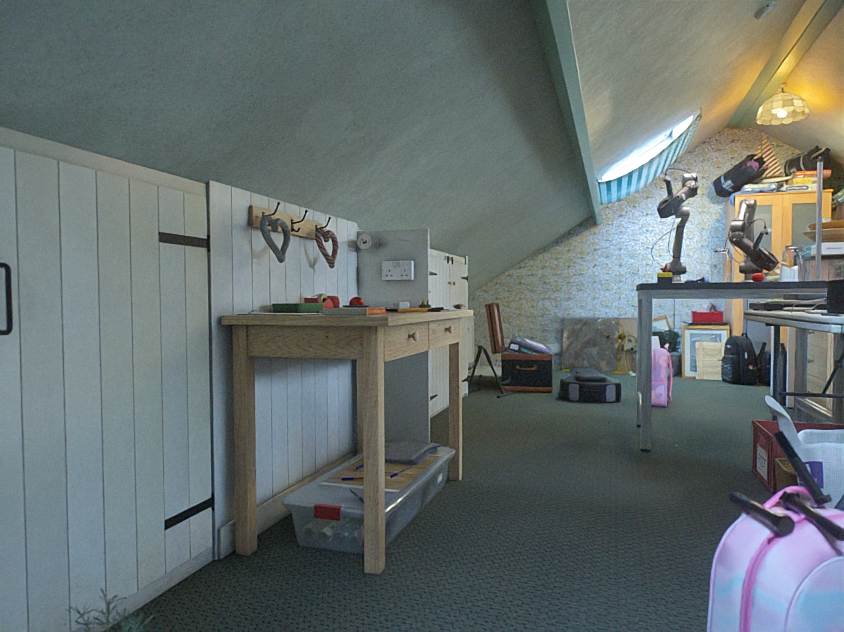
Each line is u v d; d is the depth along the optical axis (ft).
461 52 6.322
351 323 5.576
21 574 4.003
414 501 7.307
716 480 8.605
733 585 3.134
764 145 19.797
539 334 22.672
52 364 4.212
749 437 11.259
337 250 7.972
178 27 4.003
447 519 7.118
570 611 5.011
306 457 7.780
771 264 10.170
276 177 6.568
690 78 12.297
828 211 18.235
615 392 15.098
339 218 8.658
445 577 5.633
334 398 8.546
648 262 21.417
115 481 4.753
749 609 3.025
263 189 6.652
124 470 4.839
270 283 6.936
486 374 20.660
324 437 8.260
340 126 6.333
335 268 8.546
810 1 11.769
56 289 4.238
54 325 4.225
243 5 4.137
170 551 5.349
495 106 8.103
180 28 4.019
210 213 5.899
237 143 5.583
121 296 4.797
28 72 3.686
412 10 5.219
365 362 5.655
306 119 5.855
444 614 4.971
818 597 2.894
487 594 5.305
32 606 4.080
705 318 19.826
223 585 5.491
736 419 12.939
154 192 5.132
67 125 4.245
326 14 4.672
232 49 4.458
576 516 7.200
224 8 4.071
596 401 15.003
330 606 5.108
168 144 5.047
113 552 4.739
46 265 4.162
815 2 11.767
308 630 4.738
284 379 7.246
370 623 4.837
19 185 3.969
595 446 10.616
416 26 5.464
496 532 6.716
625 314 21.715
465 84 7.036
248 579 5.607
